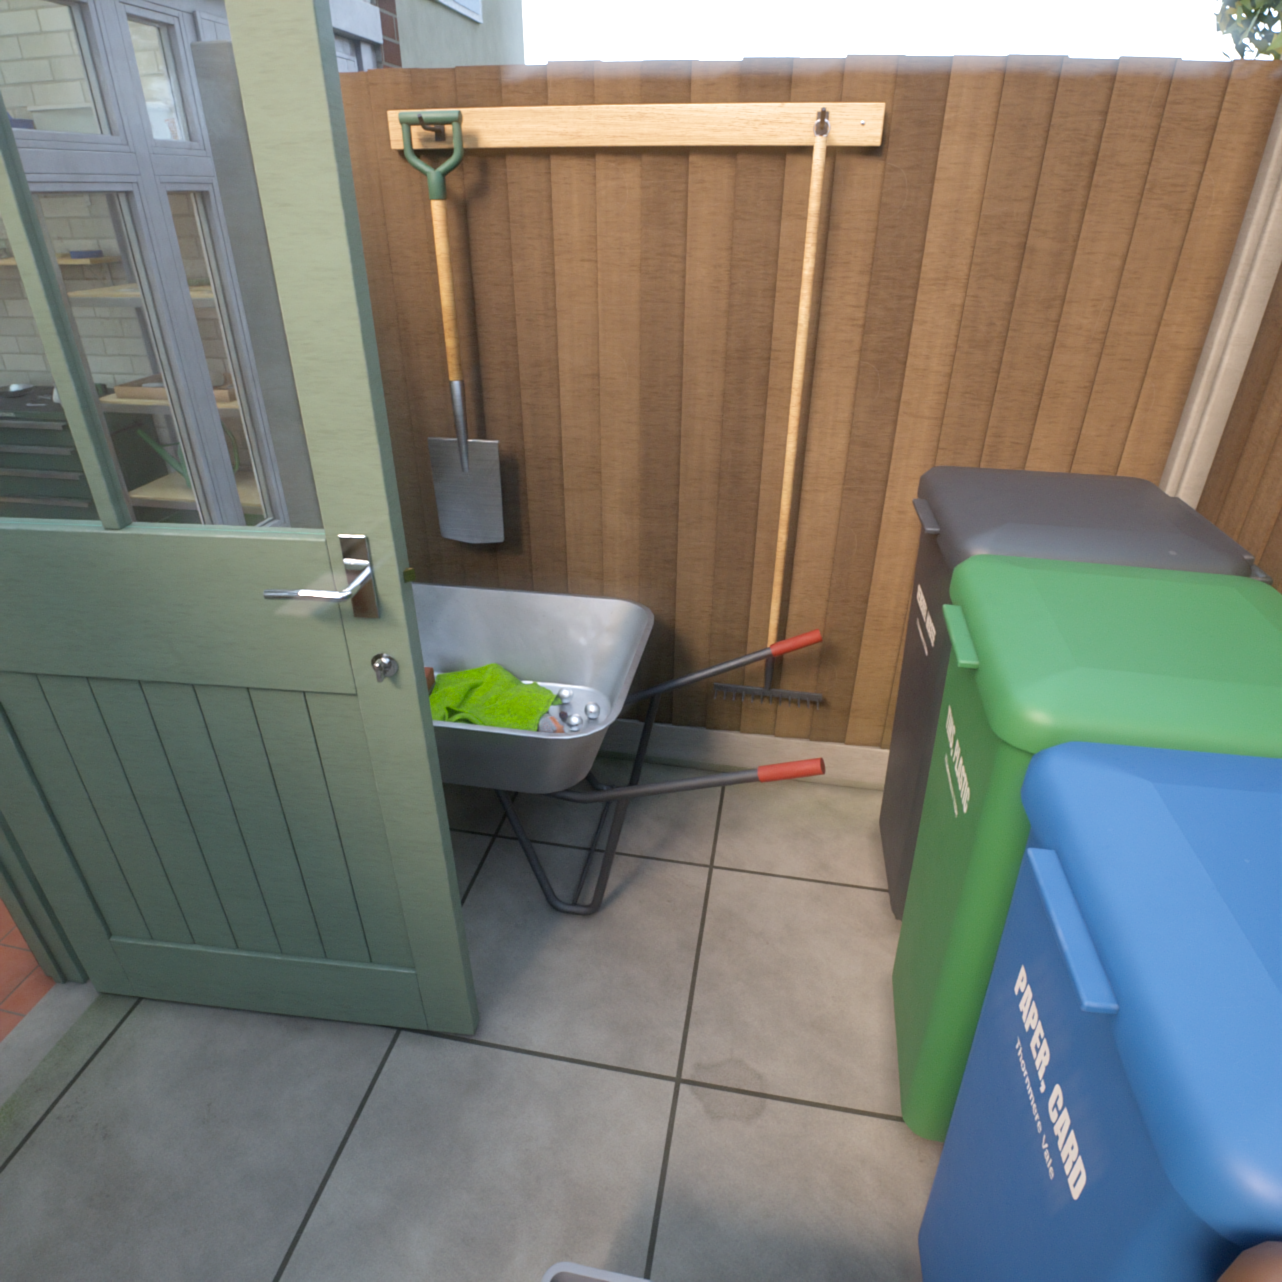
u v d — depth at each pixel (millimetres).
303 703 1268
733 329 1813
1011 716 952
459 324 1928
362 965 1577
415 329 1953
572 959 1833
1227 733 894
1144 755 841
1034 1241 798
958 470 1708
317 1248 1310
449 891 1437
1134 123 1489
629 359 1895
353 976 1592
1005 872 1074
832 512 1985
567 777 1749
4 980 1758
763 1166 1434
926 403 1815
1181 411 1722
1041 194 1572
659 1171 1426
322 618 1172
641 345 1868
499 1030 1673
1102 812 762
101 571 1172
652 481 2030
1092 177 1546
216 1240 1317
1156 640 1044
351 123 1750
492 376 1974
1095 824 750
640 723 2402
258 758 1338
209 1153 1442
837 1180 1412
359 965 1577
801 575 2078
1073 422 1775
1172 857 701
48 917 1646
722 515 2037
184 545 1135
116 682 1288
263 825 1417
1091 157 1531
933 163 1589
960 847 1185
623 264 1792
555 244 1794
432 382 2014
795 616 2138
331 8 2257
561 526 2146
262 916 1544
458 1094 1550
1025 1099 854
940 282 1688
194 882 1516
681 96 1613
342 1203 1373
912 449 1870
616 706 1672
